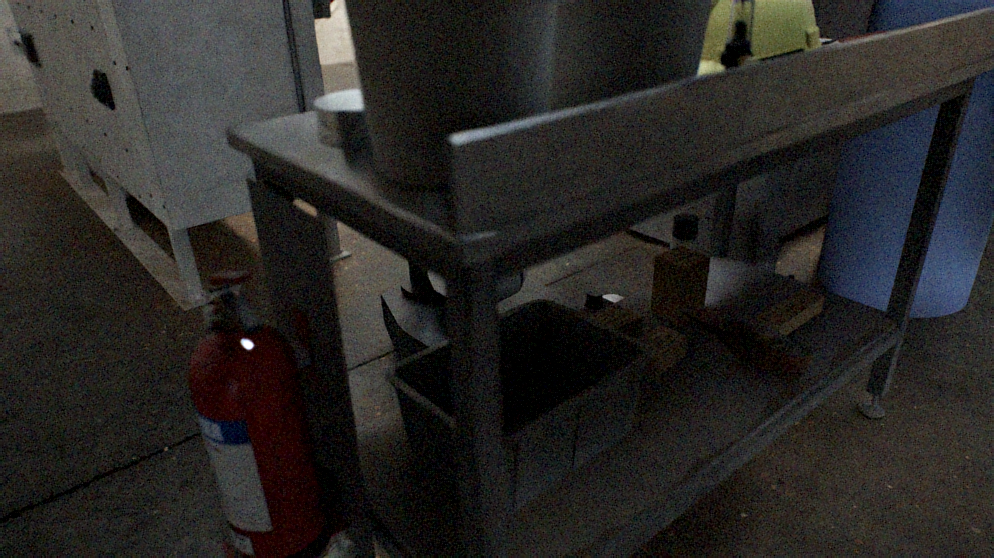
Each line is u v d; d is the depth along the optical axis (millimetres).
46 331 2256
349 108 885
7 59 5139
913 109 1230
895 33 1042
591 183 711
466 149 592
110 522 1504
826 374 1438
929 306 2150
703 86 778
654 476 1188
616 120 703
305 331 1000
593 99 902
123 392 1937
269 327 974
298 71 2286
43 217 3203
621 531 1083
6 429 1804
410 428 1206
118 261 2734
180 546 1439
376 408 1838
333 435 1068
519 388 1417
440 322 1889
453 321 715
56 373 2033
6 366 2075
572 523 1099
